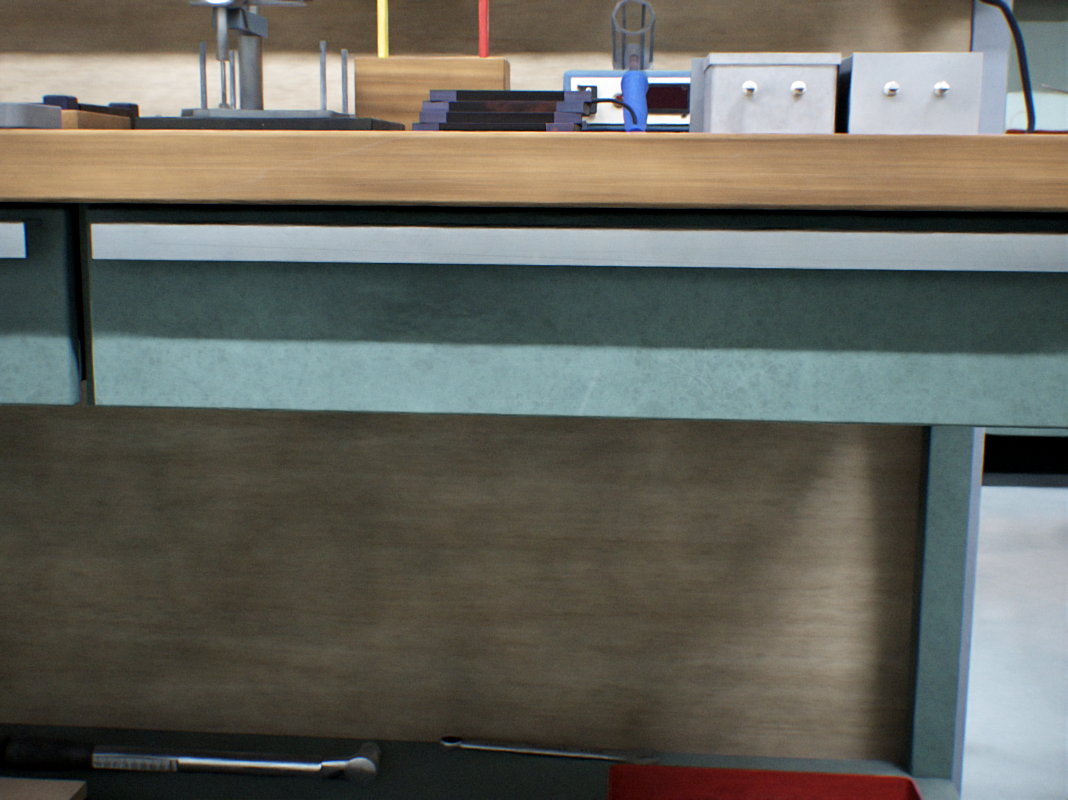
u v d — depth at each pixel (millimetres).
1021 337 837
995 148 779
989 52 1388
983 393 845
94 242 851
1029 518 3230
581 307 858
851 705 1520
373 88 1319
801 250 814
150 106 1476
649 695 1539
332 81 1454
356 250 838
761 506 1491
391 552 1537
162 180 825
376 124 935
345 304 870
